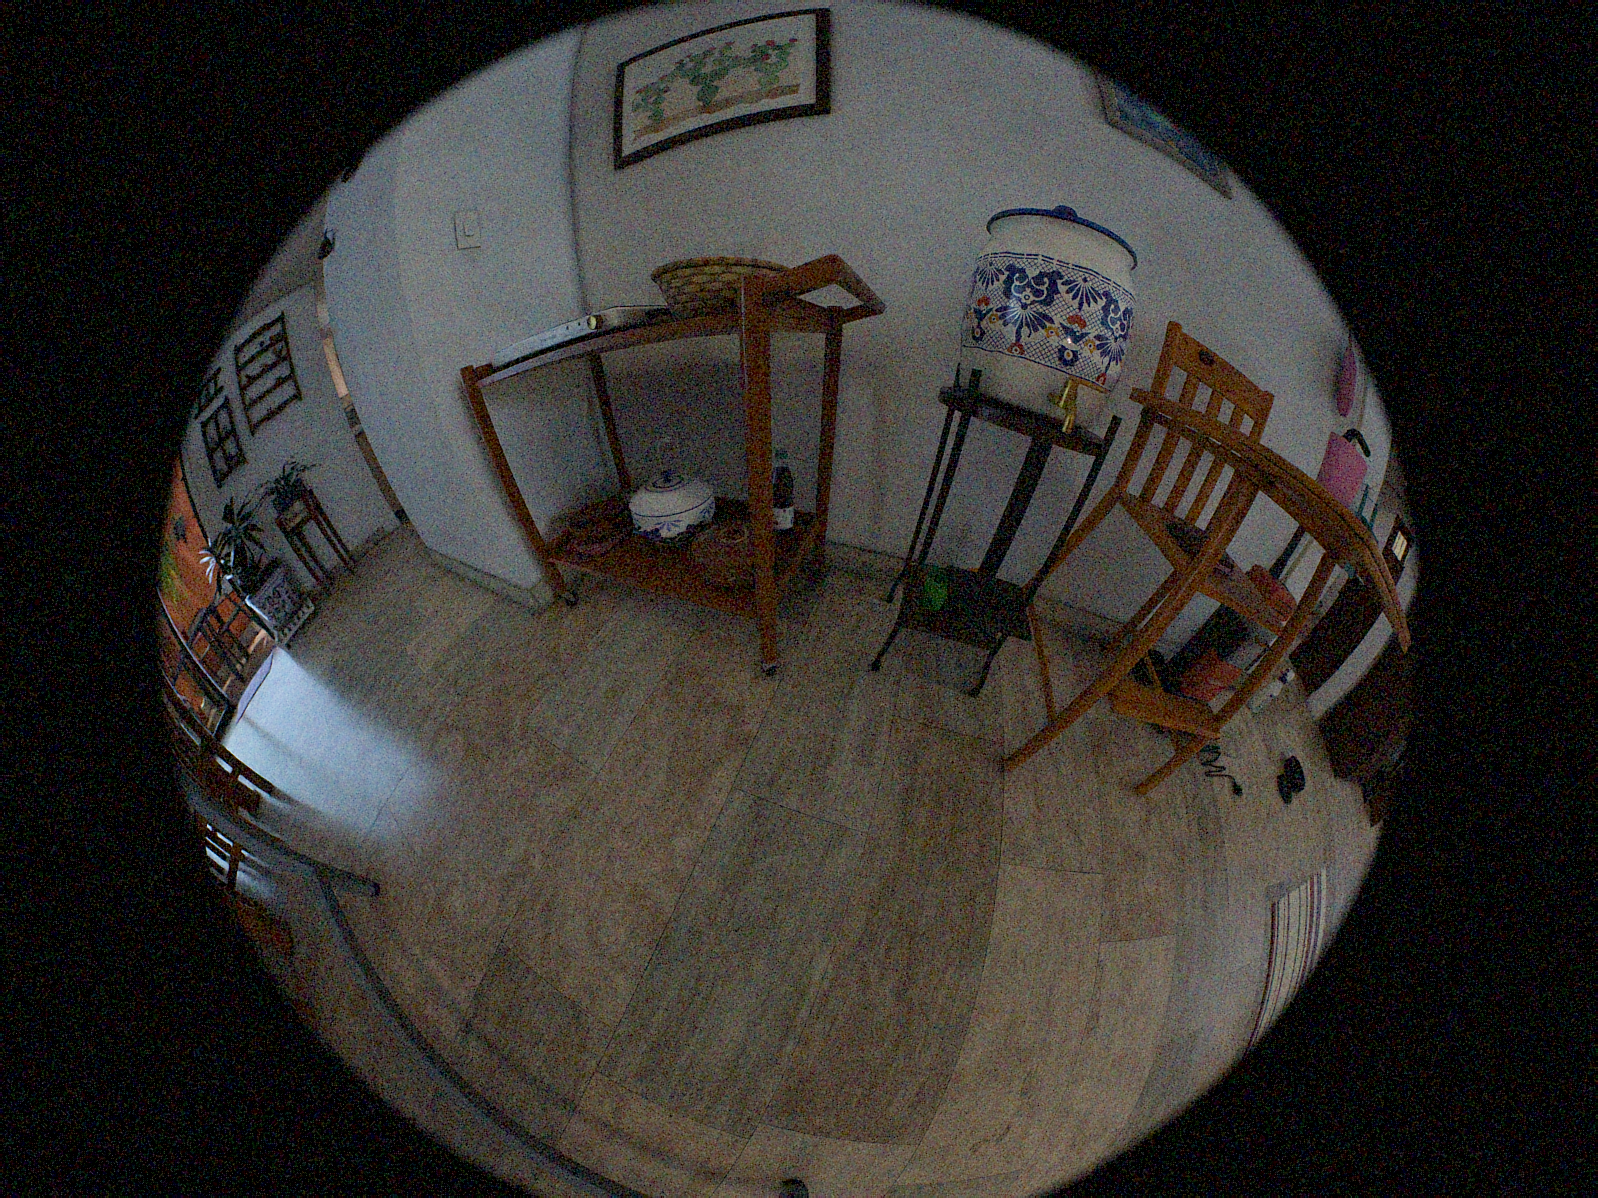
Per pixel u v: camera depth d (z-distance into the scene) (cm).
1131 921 34.4
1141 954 27.9
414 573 121.3
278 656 69.9
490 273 40.3
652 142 30.0
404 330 31.7
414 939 27.4
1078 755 65.3
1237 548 48.3
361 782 48.1
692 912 46.8
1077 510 42.2
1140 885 39.3
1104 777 60.0
